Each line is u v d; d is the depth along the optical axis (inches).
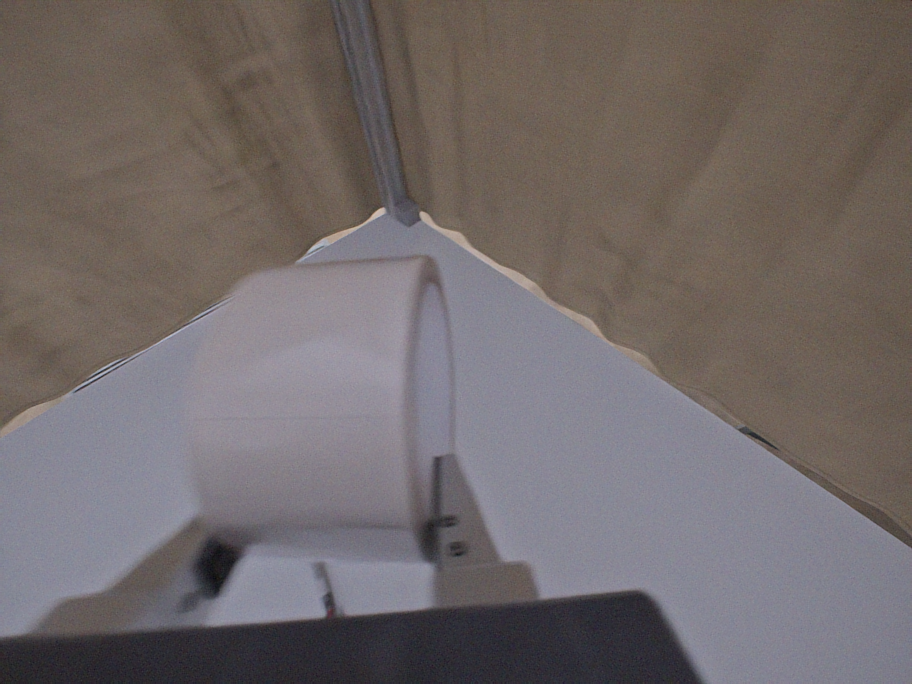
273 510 2.68
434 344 5.71
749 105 9.01
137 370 19.50
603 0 10.24
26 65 11.83
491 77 14.81
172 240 18.42
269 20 15.84
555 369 18.15
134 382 19.03
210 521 2.80
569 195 15.49
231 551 3.07
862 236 8.96
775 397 13.78
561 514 14.12
